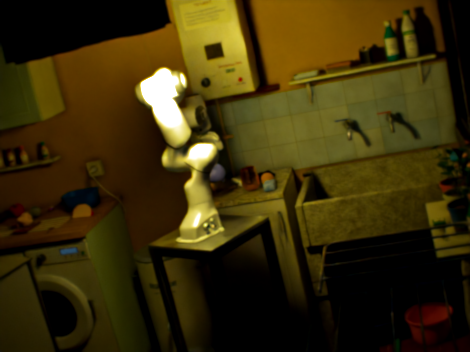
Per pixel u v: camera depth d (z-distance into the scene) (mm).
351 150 3813
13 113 3766
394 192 3196
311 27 3678
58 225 3740
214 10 3522
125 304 3913
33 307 3374
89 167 4071
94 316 3679
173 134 2934
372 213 3242
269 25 3714
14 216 4191
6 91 3738
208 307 3942
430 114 3683
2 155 4206
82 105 4025
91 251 3618
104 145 4068
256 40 3748
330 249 3560
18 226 3919
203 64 3609
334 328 3469
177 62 3857
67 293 3659
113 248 3889
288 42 3721
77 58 3953
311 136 3831
